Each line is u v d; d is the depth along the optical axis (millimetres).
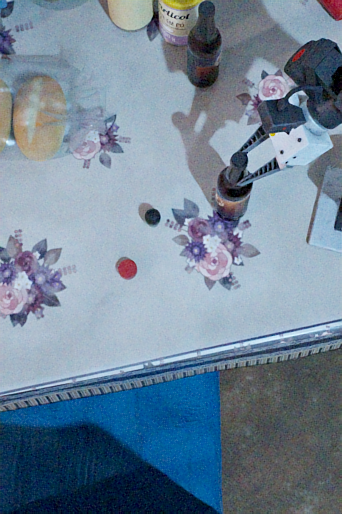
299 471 2204
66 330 1488
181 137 1576
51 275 1513
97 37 1627
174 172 1559
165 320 1490
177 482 1726
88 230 1533
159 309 1496
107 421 1775
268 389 2256
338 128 1578
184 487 1722
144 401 1776
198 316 1491
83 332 1486
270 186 1551
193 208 1542
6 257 1521
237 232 1530
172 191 1550
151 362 1461
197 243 1525
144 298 1501
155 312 1495
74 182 1555
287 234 1528
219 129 1579
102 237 1529
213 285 1506
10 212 1542
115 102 1594
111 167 1562
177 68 1610
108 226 1534
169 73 1607
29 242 1528
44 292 1505
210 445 1755
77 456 1747
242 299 1499
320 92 1198
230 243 1525
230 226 1533
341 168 1558
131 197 1548
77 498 1722
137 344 1474
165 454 1743
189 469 1740
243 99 1593
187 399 1779
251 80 1603
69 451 1747
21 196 1549
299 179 1554
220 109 1589
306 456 2213
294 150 1246
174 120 1584
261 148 1569
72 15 1639
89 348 1475
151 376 1660
